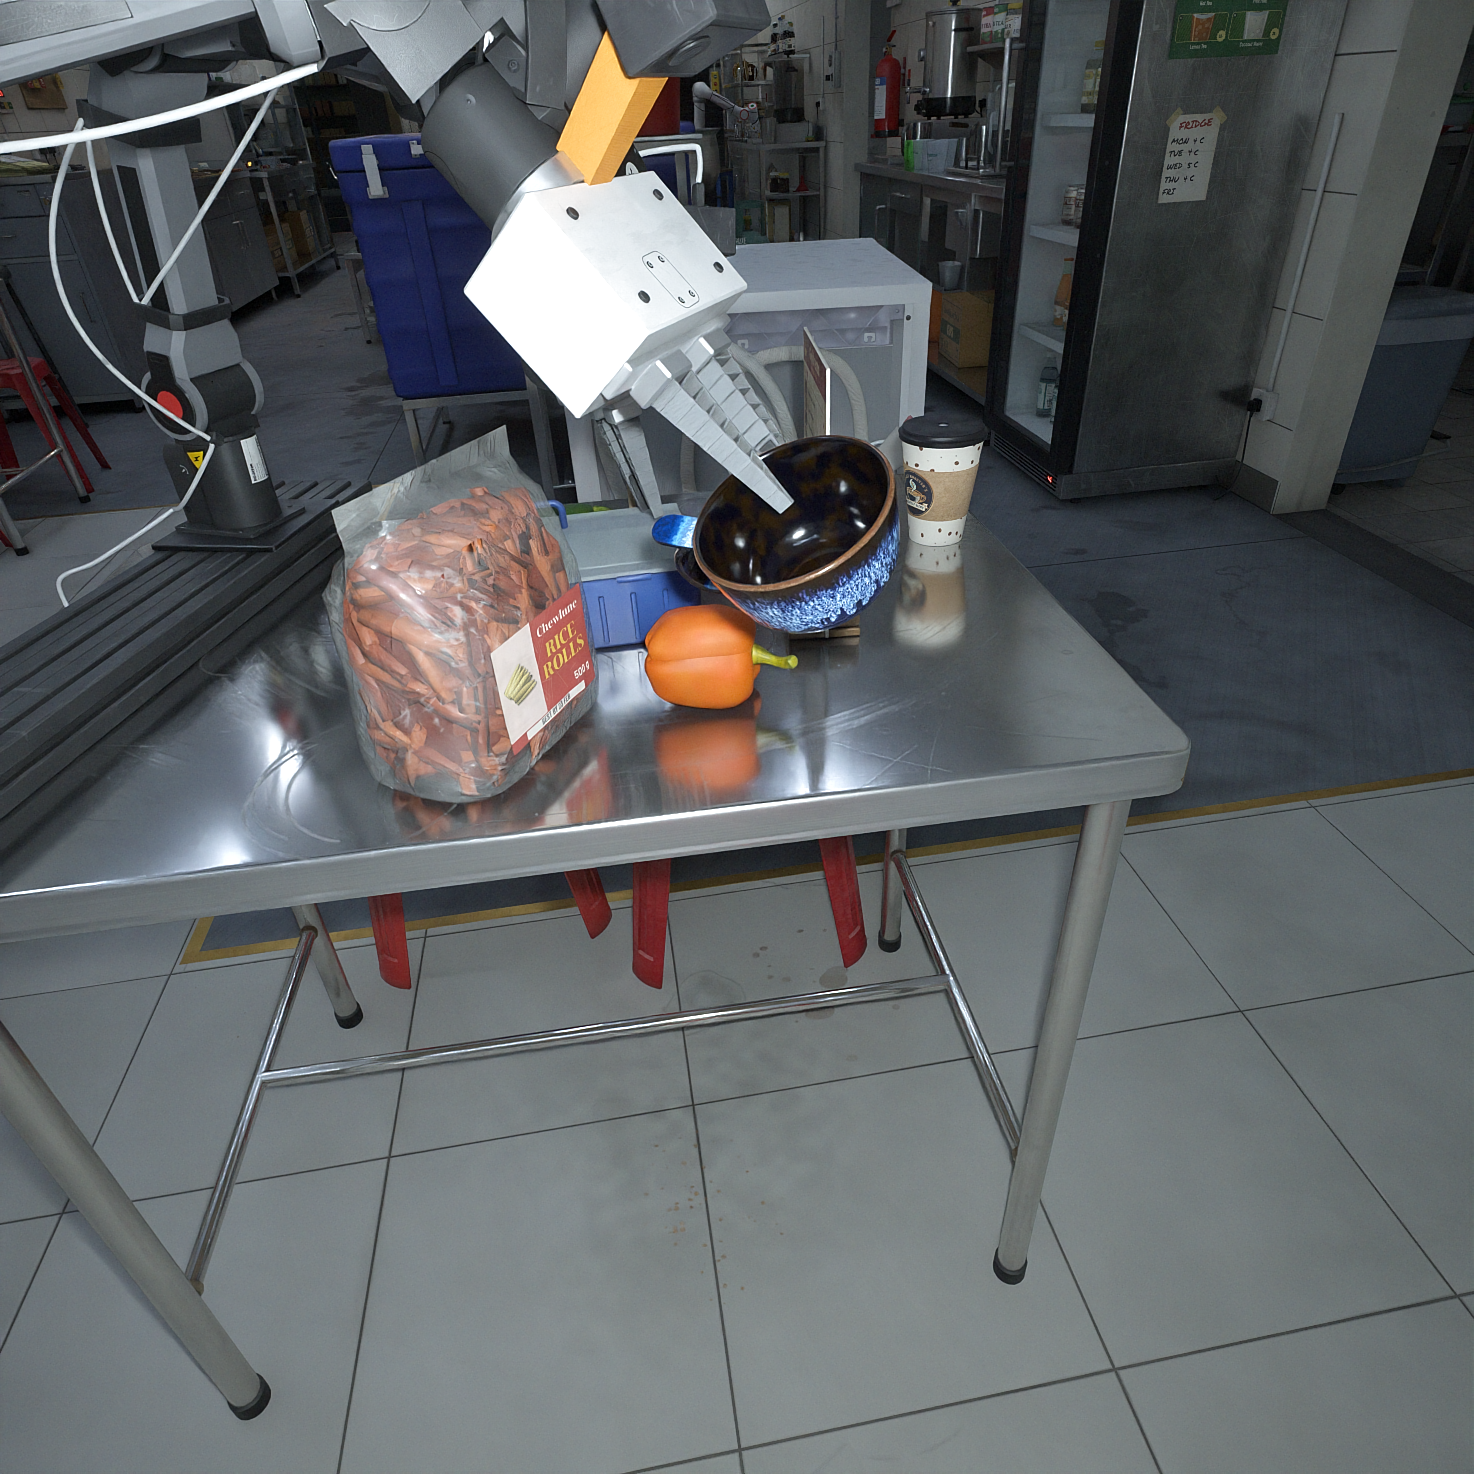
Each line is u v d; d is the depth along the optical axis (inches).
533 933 61.40
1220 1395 38.18
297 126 354.45
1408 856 63.88
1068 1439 37.16
